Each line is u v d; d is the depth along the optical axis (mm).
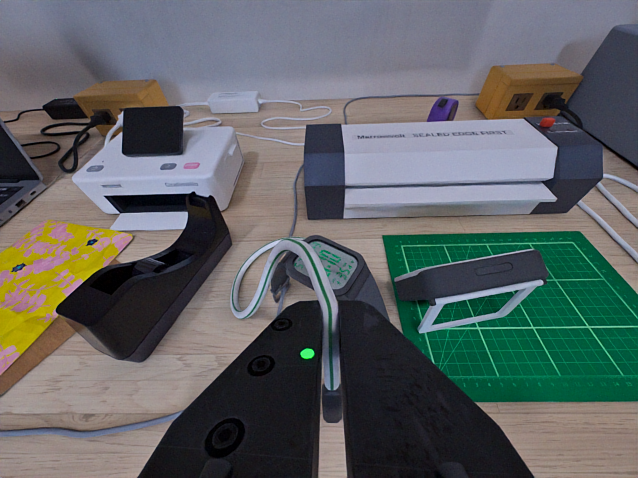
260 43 504
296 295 253
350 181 286
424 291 182
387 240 293
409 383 65
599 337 214
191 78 553
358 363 72
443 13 468
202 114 551
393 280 257
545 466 165
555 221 307
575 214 313
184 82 559
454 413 57
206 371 210
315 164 279
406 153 278
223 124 515
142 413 192
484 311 233
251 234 310
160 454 50
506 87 434
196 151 326
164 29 487
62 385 207
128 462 174
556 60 526
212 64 532
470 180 283
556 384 193
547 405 186
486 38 497
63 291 263
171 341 227
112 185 304
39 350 225
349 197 289
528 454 169
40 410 196
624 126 379
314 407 59
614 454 167
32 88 569
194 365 213
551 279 252
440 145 284
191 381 205
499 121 317
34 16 472
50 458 176
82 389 204
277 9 464
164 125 317
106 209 332
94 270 279
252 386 66
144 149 315
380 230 307
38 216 347
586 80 433
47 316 245
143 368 213
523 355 207
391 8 462
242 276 266
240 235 310
